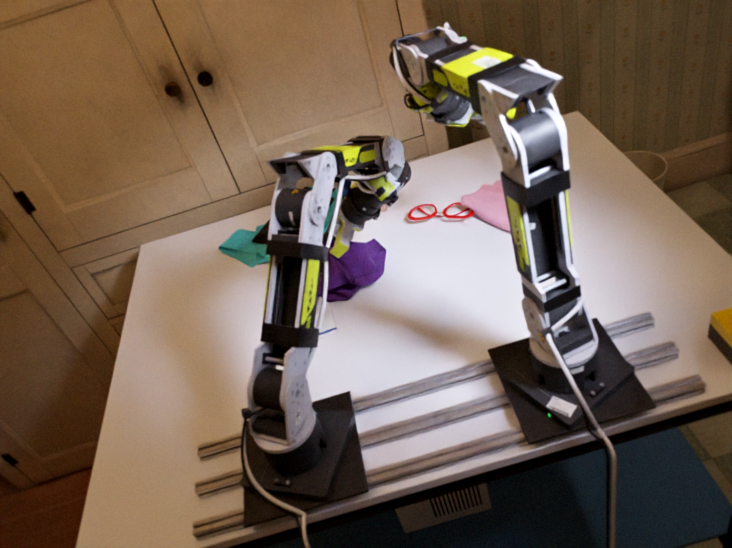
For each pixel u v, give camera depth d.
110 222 1.600
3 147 1.432
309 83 1.484
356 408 0.998
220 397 1.116
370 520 1.515
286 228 0.905
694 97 2.288
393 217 1.403
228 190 1.607
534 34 2.026
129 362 1.250
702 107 2.321
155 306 1.372
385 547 1.455
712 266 1.063
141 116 1.457
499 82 0.702
